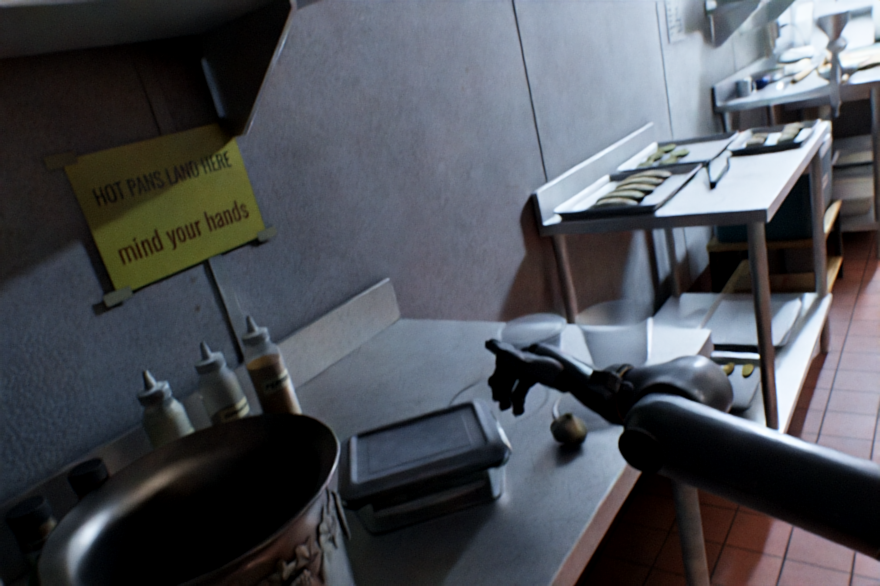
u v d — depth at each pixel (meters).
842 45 3.091
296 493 0.599
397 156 1.500
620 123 2.503
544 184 2.041
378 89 1.448
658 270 2.842
